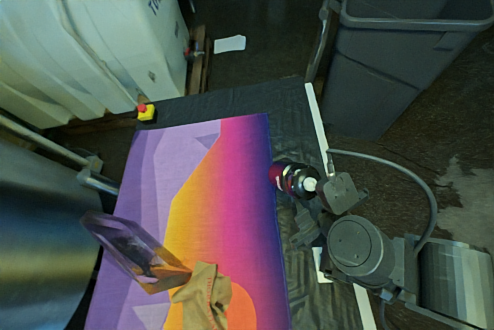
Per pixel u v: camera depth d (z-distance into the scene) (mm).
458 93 1542
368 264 188
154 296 602
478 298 163
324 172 677
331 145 1544
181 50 1610
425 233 194
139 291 616
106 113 1815
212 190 721
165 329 560
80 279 931
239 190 702
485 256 172
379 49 917
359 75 1071
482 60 1632
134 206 749
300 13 2351
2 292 665
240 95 903
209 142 817
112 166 1847
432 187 1288
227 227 653
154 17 1213
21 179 793
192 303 563
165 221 701
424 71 930
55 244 833
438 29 768
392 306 1071
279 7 2482
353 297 518
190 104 935
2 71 1294
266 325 524
